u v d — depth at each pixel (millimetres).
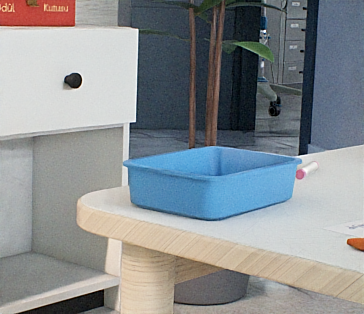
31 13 1946
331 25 3981
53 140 2251
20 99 1851
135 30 2059
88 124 1994
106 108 2026
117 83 2041
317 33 4110
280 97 6941
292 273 731
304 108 4202
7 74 1819
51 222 2285
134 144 4550
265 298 2299
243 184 847
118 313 2153
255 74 5137
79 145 2197
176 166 933
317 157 1186
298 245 761
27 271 2171
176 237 802
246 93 5130
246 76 5113
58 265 2228
